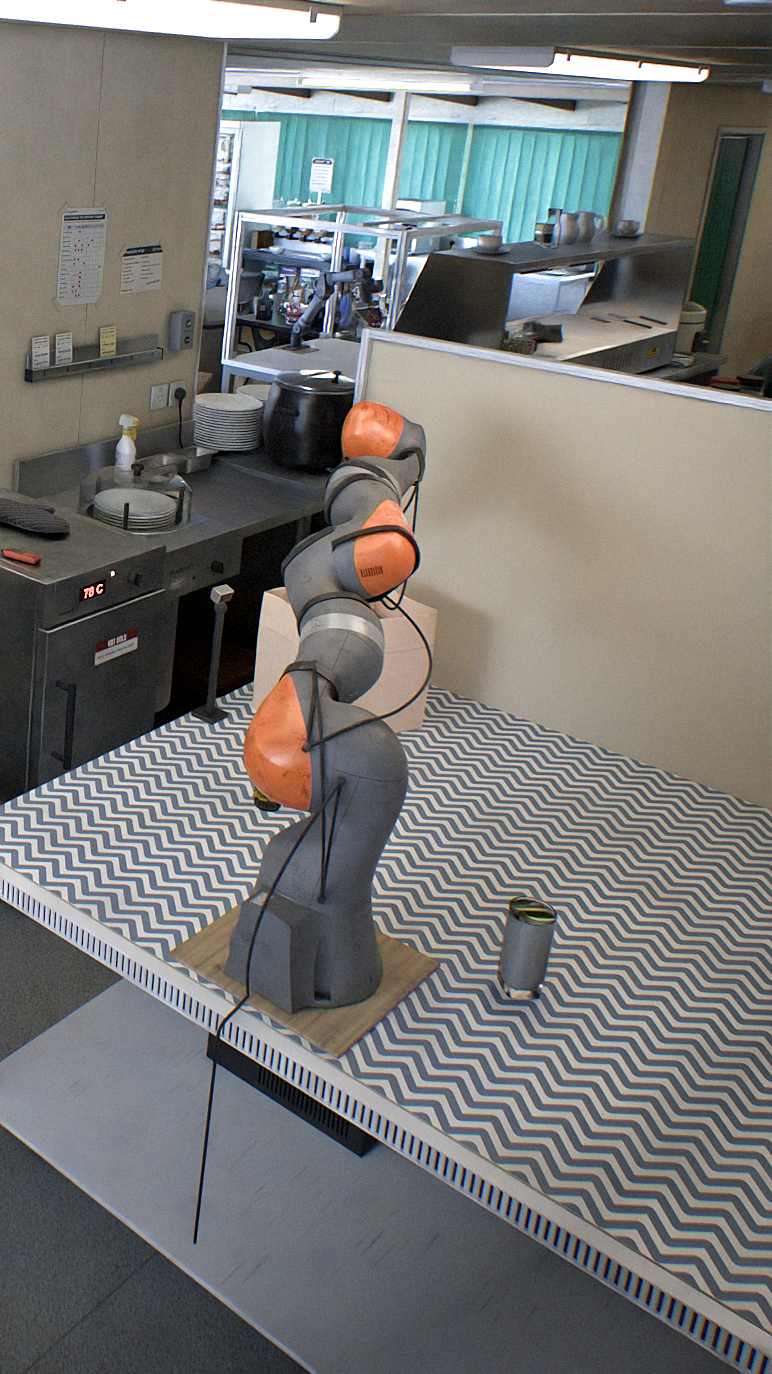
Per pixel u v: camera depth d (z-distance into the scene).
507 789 2.662
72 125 3.917
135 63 4.045
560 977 2.095
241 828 2.477
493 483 2.921
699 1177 1.714
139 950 2.118
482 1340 2.146
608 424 2.720
